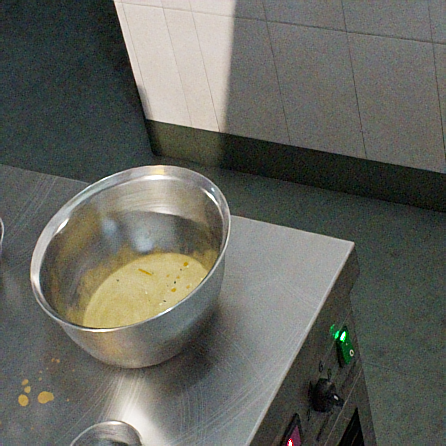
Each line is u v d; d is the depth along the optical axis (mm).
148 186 1510
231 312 1451
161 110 3155
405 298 2717
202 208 1482
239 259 1509
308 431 1480
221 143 3113
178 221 1517
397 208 2915
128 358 1383
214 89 3016
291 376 1382
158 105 3150
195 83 3037
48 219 1645
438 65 2637
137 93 3162
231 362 1398
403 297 2720
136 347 1364
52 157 3362
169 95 3108
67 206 1494
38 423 1403
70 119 3462
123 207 1522
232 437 1325
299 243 1503
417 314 2677
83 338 1376
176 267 1511
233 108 3021
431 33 2599
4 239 1638
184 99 3089
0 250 1572
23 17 3892
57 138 3416
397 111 2766
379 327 2677
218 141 3114
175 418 1361
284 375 1369
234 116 3035
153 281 1503
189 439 1337
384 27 2652
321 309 1427
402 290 2735
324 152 2952
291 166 3035
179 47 2994
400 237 2848
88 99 3508
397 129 2796
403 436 2468
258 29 2834
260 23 2821
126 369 1428
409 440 2458
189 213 1504
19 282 1573
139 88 3149
